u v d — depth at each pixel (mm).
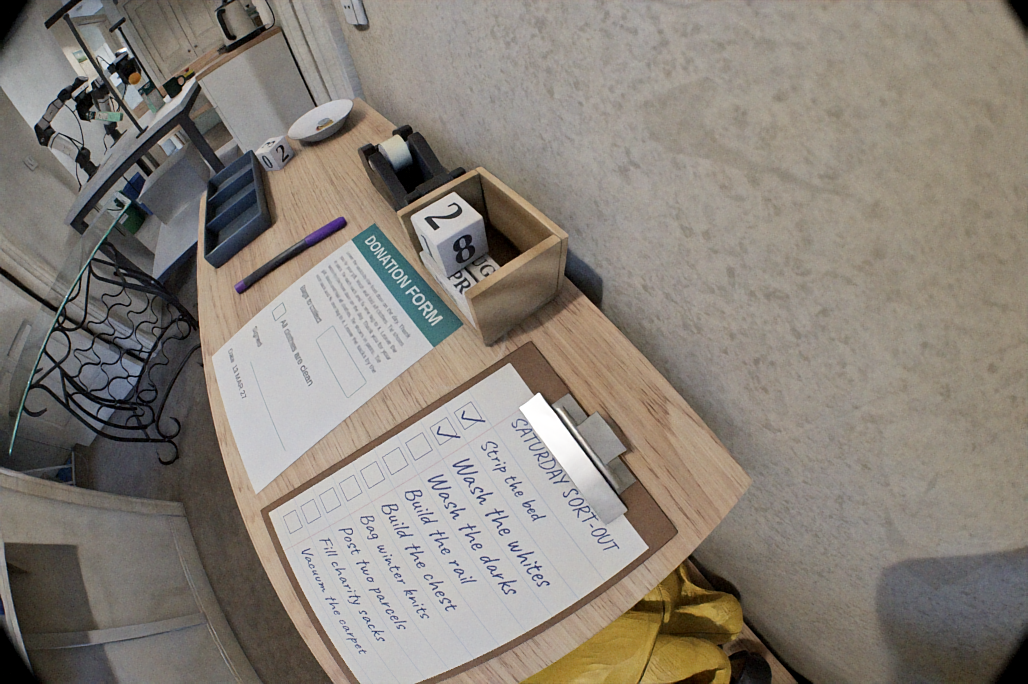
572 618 150
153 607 420
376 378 221
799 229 97
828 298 99
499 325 215
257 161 364
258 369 227
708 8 68
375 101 446
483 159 286
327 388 218
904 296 67
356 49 360
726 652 337
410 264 262
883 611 101
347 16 280
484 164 291
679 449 191
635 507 175
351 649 136
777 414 158
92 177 635
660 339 228
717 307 162
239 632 638
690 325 191
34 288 424
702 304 171
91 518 392
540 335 230
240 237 281
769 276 122
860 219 72
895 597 91
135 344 1018
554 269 207
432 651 139
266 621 678
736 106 88
